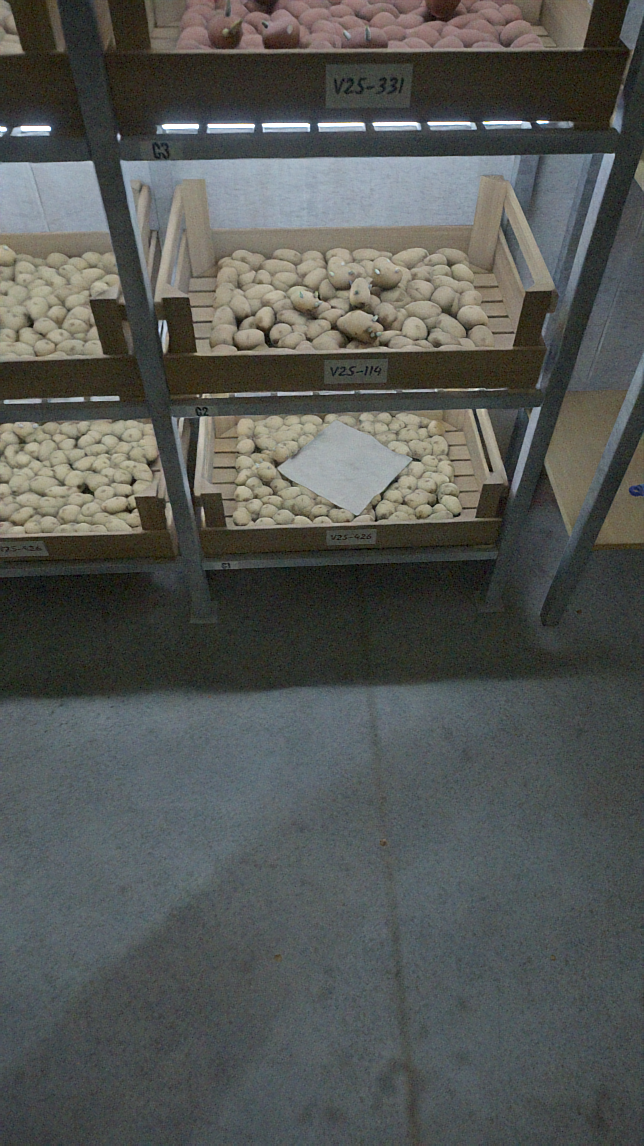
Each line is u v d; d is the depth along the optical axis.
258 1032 1.172
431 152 0.920
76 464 1.611
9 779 1.430
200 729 1.499
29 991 1.205
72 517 1.518
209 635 1.641
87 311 1.265
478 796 1.415
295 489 1.562
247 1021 1.181
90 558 1.504
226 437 1.732
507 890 1.308
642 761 1.462
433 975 1.224
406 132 0.911
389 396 1.221
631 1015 1.190
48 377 1.160
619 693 1.557
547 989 1.212
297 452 1.627
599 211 0.989
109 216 0.960
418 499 1.545
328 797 1.412
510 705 1.537
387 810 1.397
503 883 1.316
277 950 1.246
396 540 1.507
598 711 1.530
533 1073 1.141
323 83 0.864
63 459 1.619
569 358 1.170
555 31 1.065
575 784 1.431
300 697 1.546
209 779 1.433
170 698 1.542
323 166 1.346
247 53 0.838
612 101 0.892
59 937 1.256
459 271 1.355
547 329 1.571
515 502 1.423
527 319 1.130
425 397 1.220
